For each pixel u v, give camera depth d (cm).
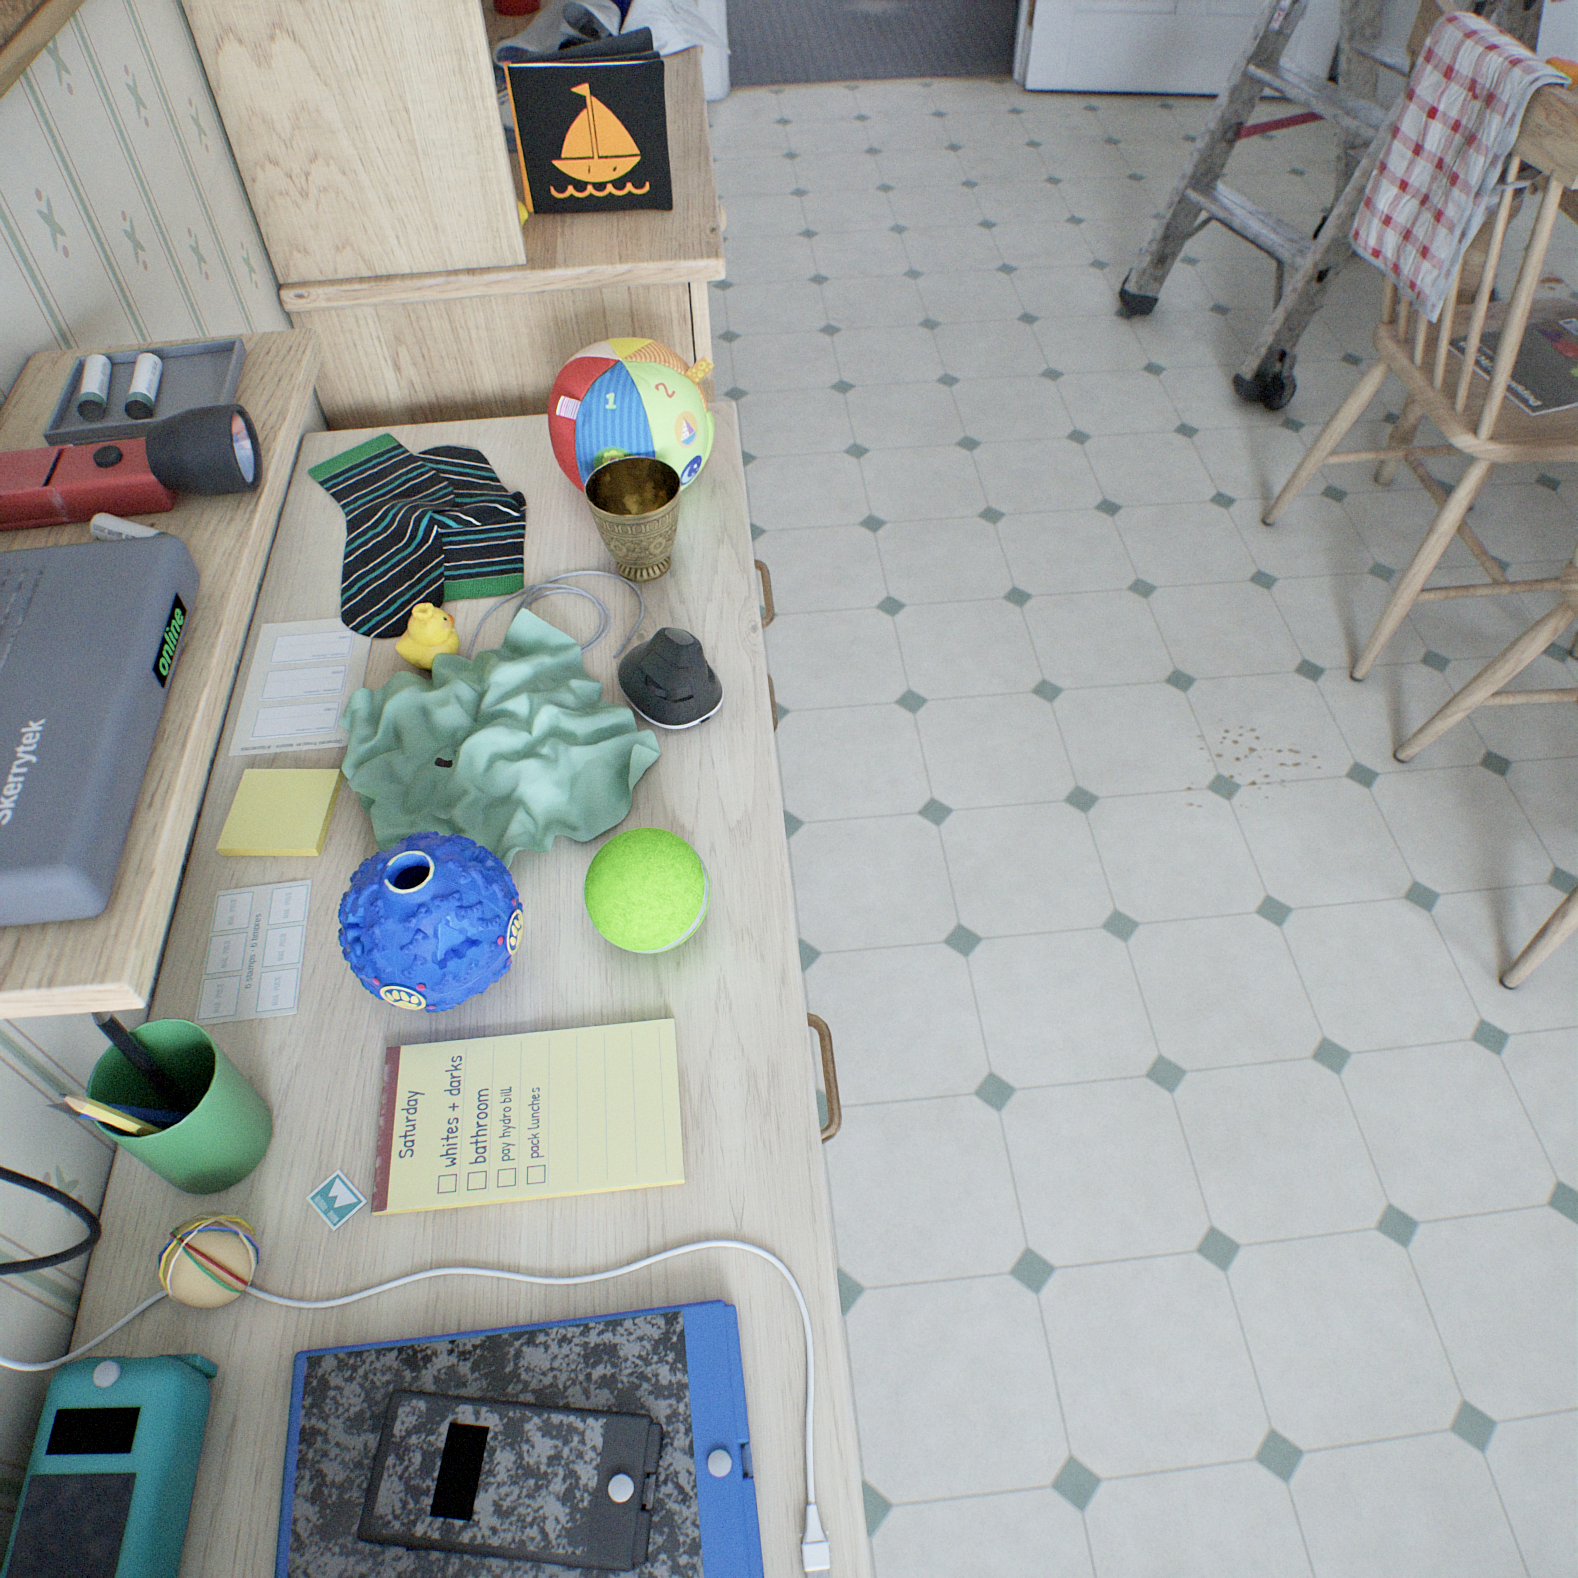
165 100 92.2
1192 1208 143.2
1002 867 174.9
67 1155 68.4
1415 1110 150.3
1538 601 209.0
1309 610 208.0
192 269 96.0
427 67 102.0
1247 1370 131.5
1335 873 173.3
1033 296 274.8
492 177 110.2
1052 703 194.9
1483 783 183.3
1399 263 158.2
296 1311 67.2
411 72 102.2
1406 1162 146.0
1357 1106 150.8
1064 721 192.5
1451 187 145.5
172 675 52.3
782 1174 72.1
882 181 312.6
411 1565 58.1
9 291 69.0
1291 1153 147.2
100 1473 56.6
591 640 100.5
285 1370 65.2
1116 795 182.9
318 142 106.0
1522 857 174.5
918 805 182.2
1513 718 191.7
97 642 49.8
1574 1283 136.2
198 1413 61.5
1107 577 213.8
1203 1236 141.0
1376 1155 146.7
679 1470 60.9
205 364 68.9
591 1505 58.9
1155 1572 119.4
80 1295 68.2
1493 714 192.3
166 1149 65.5
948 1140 149.2
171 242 92.2
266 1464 62.2
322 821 88.2
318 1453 61.4
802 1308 66.8
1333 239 221.8
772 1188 71.6
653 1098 74.6
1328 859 174.9
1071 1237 141.3
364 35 99.4
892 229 295.7
